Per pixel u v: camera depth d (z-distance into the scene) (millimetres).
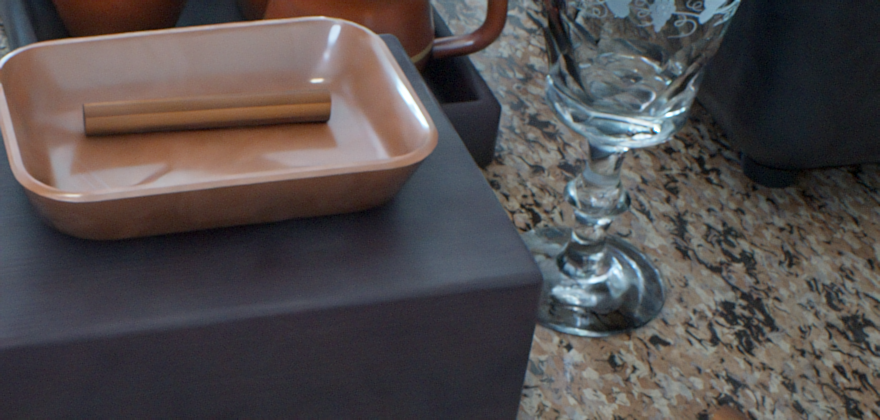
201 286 568
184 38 634
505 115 836
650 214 779
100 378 564
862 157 773
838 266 755
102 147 613
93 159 608
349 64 644
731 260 755
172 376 571
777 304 733
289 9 767
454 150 633
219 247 584
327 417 601
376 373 592
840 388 692
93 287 566
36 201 565
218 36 637
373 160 574
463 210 605
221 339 564
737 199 791
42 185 557
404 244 589
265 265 578
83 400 569
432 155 630
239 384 580
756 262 755
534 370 694
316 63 648
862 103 745
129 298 563
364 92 634
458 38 798
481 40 794
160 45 633
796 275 749
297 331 570
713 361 702
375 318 574
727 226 774
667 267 749
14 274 570
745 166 802
